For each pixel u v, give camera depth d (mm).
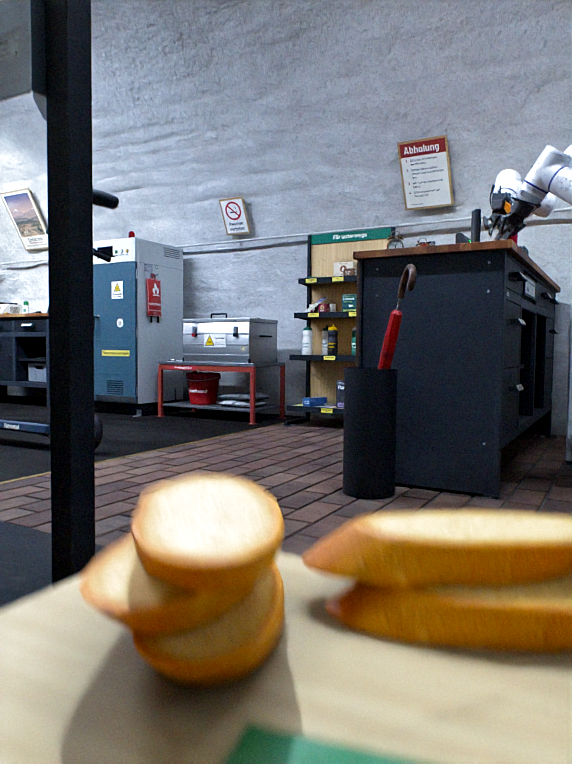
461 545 272
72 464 942
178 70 4204
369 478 2193
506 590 271
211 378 4679
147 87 4400
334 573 284
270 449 3252
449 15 3340
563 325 3865
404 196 4085
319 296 4461
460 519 313
